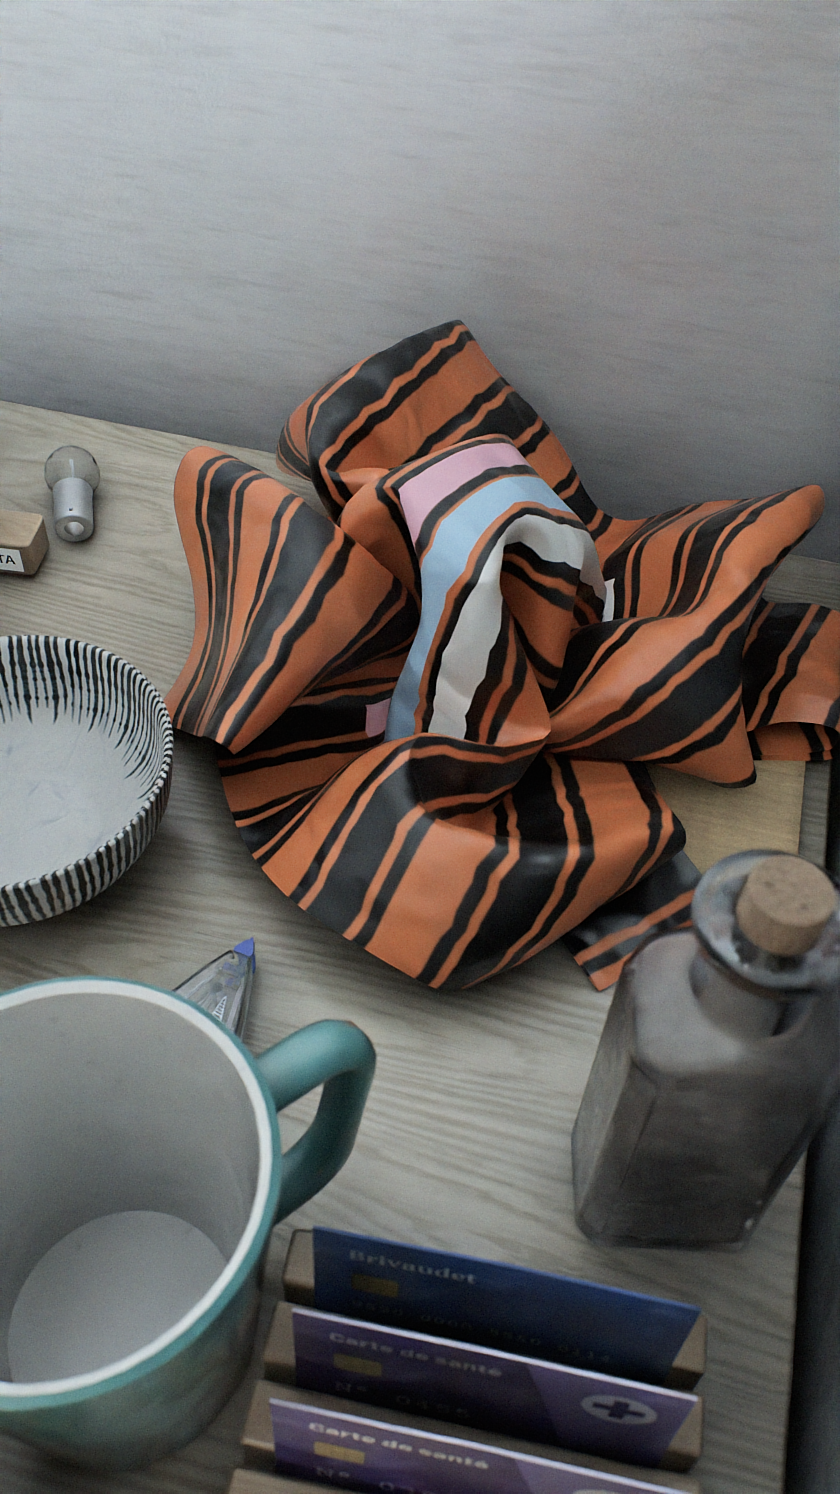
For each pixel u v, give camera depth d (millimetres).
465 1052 376
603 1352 297
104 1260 326
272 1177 245
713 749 410
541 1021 384
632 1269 336
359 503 403
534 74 453
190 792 438
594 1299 278
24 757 436
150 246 545
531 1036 380
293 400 583
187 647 485
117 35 483
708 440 542
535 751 397
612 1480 249
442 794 394
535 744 394
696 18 427
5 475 551
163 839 424
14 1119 292
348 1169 351
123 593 504
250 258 536
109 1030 281
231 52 476
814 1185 365
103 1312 318
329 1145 311
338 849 379
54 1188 316
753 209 467
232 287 549
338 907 377
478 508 380
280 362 570
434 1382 283
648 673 405
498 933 367
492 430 498
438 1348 267
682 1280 334
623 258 494
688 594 441
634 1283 333
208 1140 297
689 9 426
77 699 435
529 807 417
